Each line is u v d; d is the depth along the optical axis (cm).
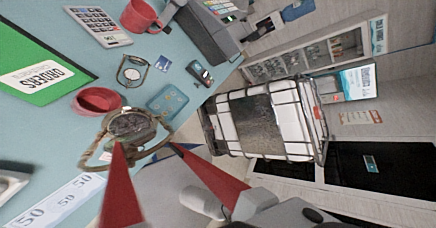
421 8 183.5
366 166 171.1
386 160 166.9
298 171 203.4
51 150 32.0
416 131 176.2
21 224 27.4
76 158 34.6
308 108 137.5
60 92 33.8
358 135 204.8
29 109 30.8
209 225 166.6
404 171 151.9
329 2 207.1
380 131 195.8
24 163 29.1
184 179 63.5
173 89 58.3
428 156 152.9
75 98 29.3
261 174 225.5
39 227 28.9
